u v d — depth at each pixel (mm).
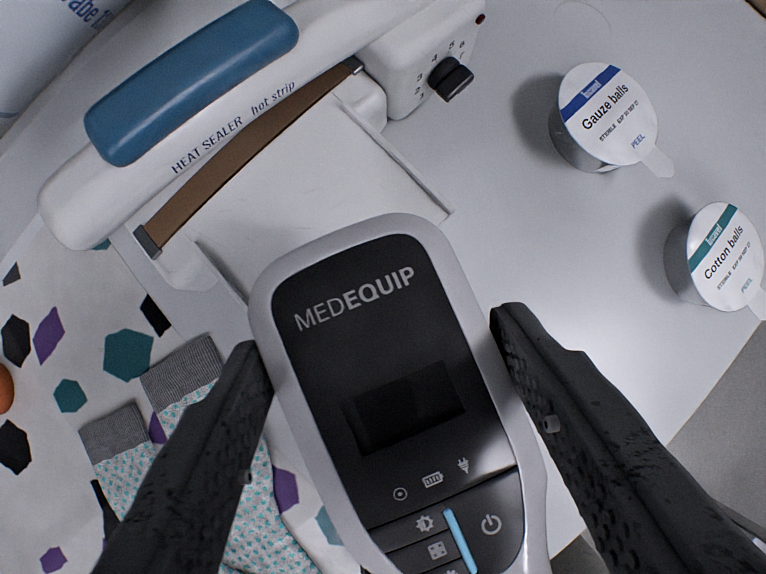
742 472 1130
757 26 324
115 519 322
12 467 331
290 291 110
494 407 104
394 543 98
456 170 329
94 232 179
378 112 280
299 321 109
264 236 260
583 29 332
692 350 310
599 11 332
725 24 326
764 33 324
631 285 317
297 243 259
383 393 107
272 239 260
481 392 104
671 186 320
